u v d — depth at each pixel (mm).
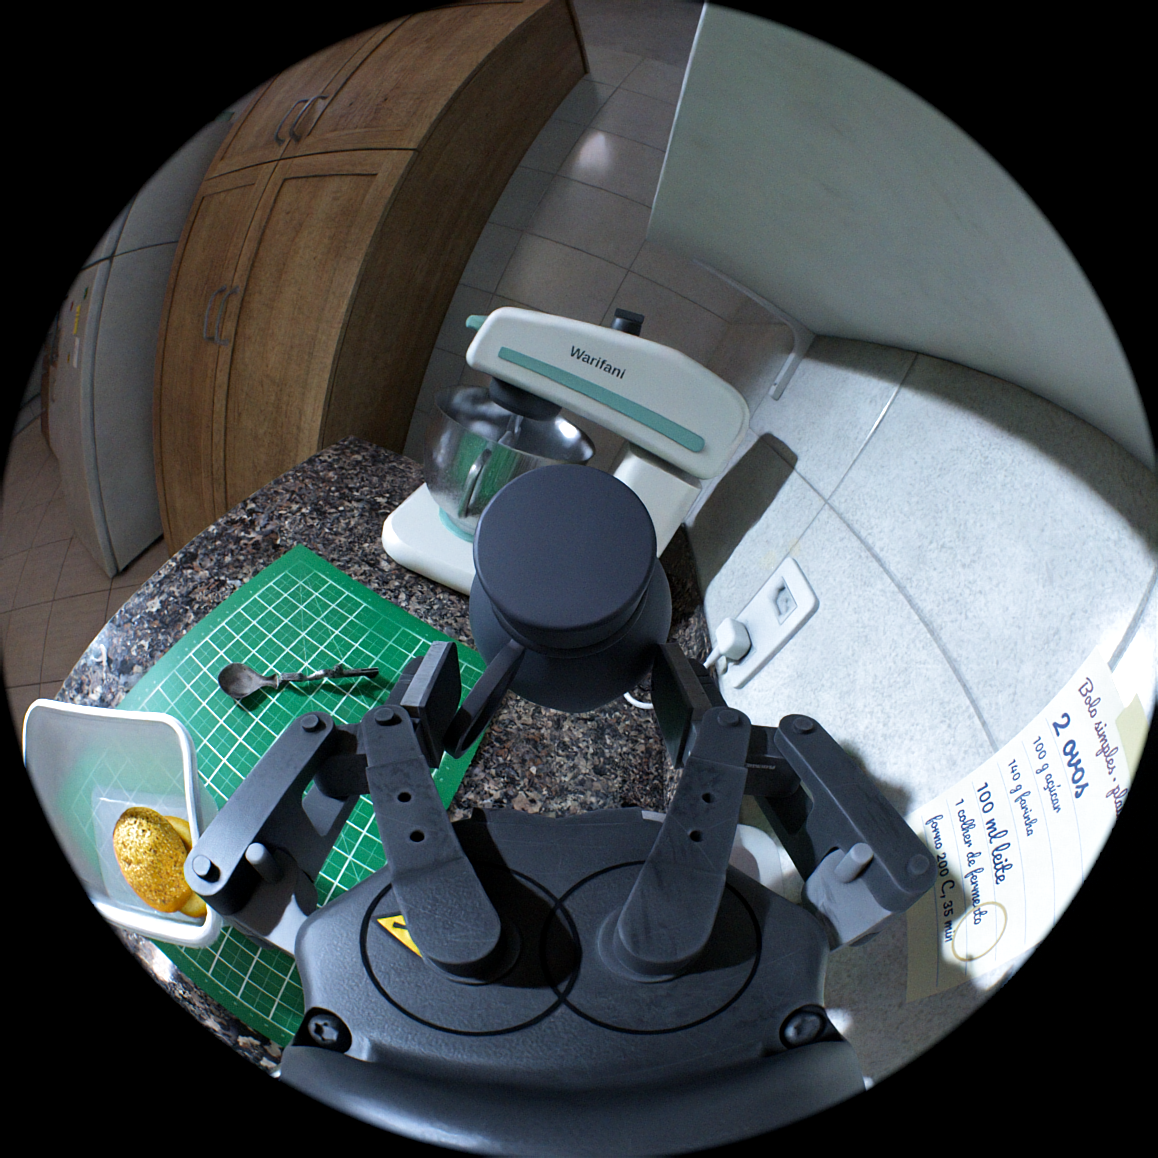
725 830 54
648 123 548
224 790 188
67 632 502
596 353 359
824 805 64
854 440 315
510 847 57
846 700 231
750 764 84
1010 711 106
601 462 1152
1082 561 77
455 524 502
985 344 125
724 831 54
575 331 349
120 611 207
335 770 76
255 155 246
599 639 103
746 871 160
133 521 843
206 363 558
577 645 102
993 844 77
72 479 506
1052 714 77
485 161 537
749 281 384
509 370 375
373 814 247
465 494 376
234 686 252
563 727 399
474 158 497
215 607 293
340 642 348
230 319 505
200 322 499
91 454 495
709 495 628
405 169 374
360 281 512
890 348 277
